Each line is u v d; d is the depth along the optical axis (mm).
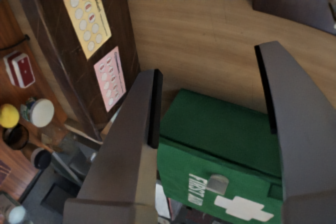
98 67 307
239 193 352
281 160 56
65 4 215
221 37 293
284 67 64
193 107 376
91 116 328
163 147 349
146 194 71
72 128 780
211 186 330
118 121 84
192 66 358
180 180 422
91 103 319
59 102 741
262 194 320
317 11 190
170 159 370
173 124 358
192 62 352
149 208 70
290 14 210
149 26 335
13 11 462
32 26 200
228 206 417
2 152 567
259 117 352
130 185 68
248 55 294
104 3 271
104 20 283
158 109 84
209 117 361
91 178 76
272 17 236
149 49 373
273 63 67
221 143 329
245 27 265
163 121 363
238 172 303
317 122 51
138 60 402
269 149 314
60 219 2331
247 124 345
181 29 314
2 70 501
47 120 613
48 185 2029
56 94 703
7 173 593
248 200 357
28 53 564
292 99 58
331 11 164
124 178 70
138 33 356
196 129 348
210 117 360
